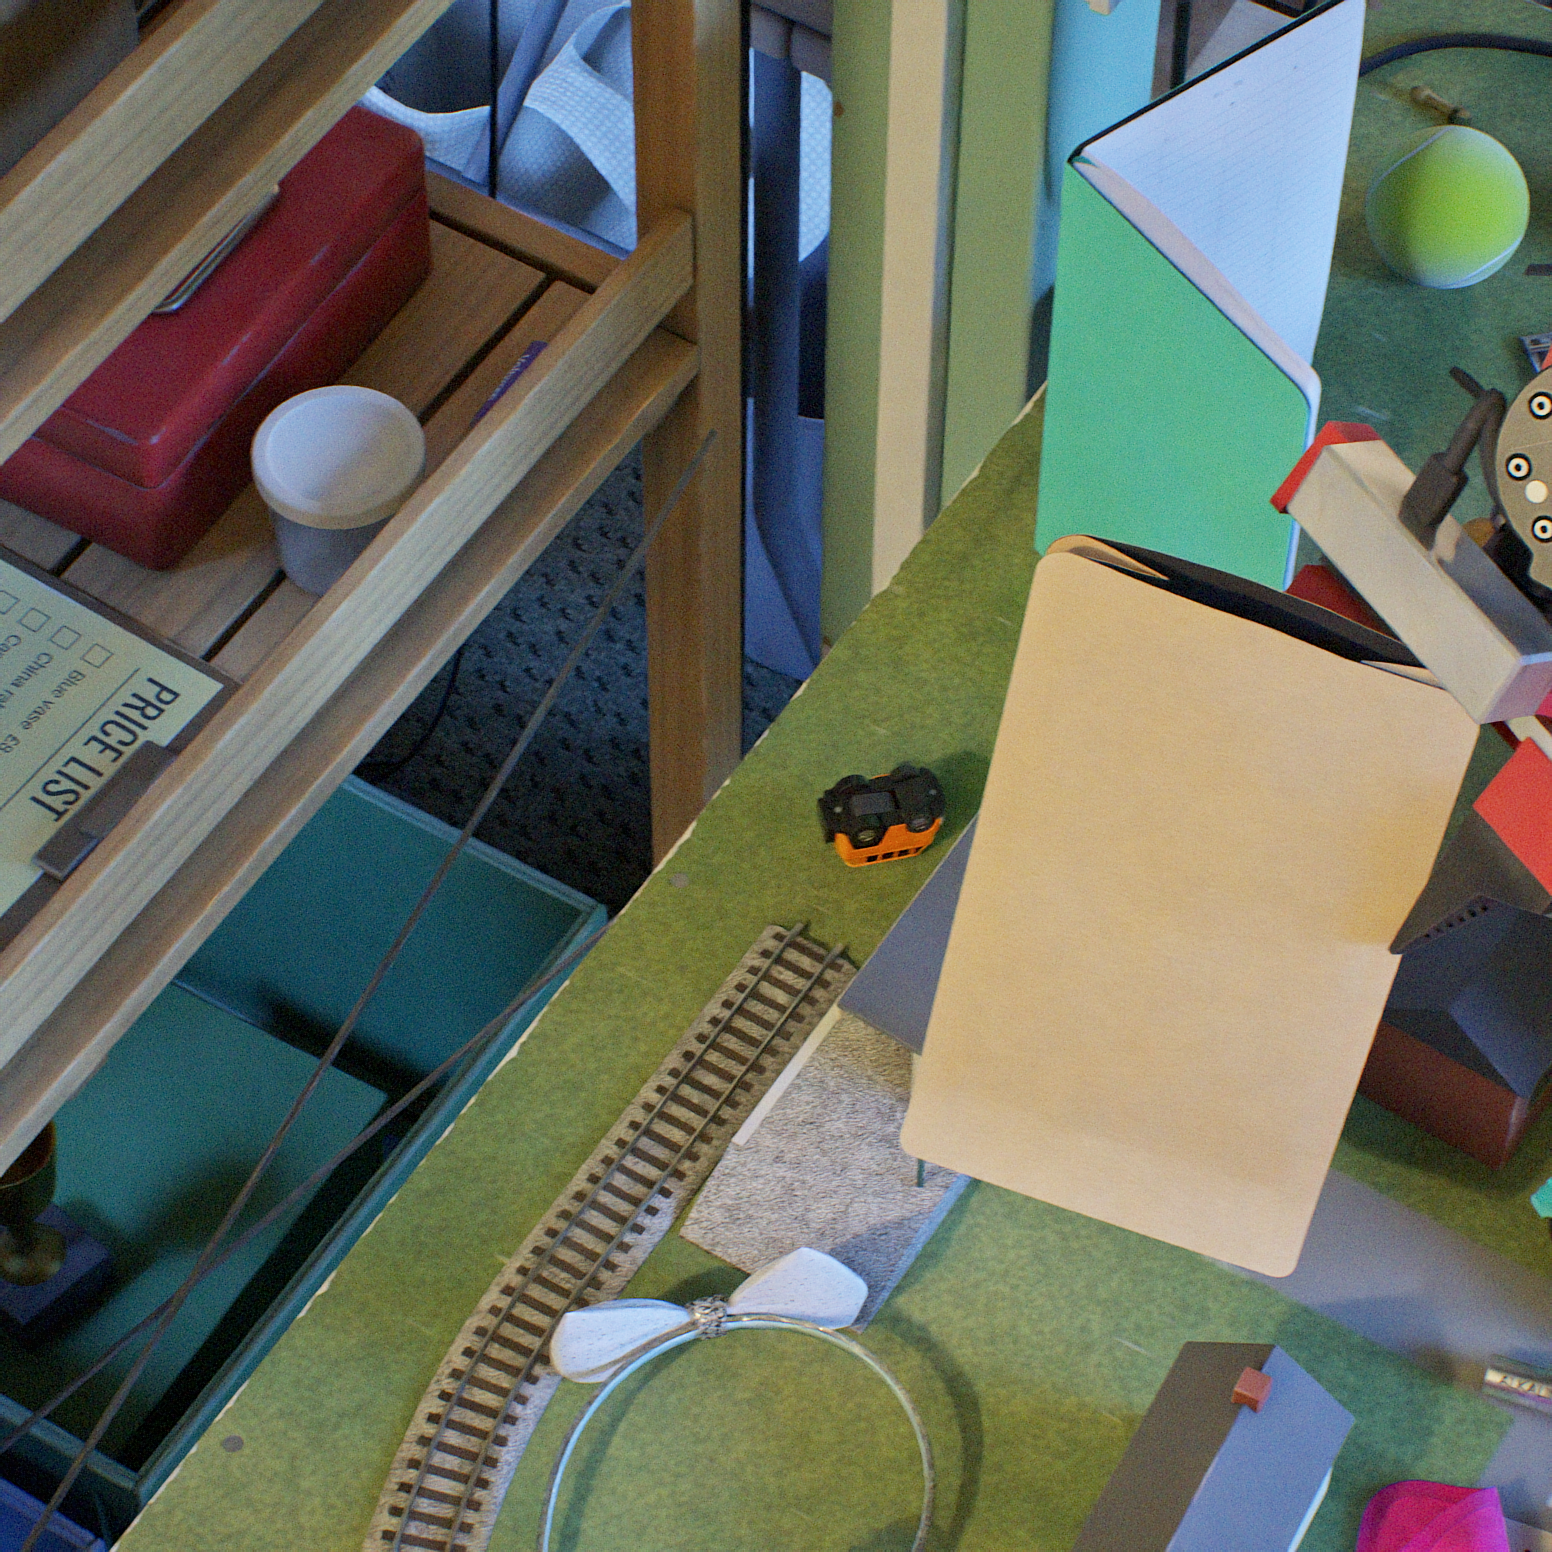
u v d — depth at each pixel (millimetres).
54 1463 2021
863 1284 1509
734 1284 1548
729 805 1674
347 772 1724
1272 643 1266
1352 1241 1561
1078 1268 1553
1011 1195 1571
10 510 1786
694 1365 1529
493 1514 1492
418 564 1702
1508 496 1203
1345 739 1285
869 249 1875
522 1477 1502
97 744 1711
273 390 1777
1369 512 1232
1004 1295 1547
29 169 1346
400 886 2274
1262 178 1674
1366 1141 1586
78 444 1726
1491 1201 1571
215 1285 2221
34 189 1345
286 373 1781
